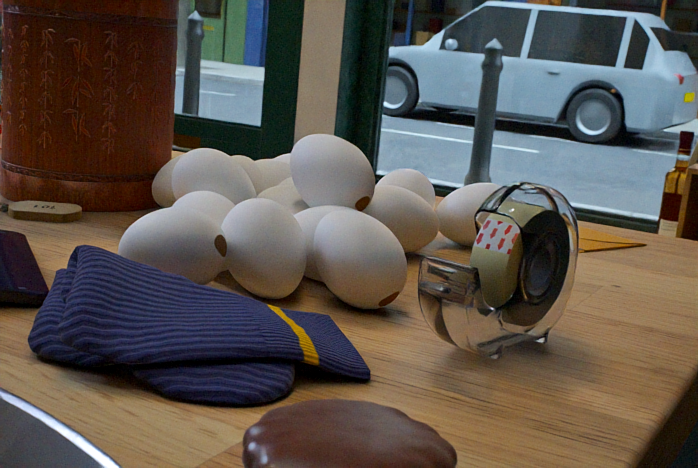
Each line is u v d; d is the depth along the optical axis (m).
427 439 0.285
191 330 0.384
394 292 0.488
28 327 0.425
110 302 0.389
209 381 0.364
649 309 0.546
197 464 0.312
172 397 0.363
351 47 3.101
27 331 0.420
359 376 0.394
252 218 0.493
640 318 0.527
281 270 0.486
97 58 0.644
